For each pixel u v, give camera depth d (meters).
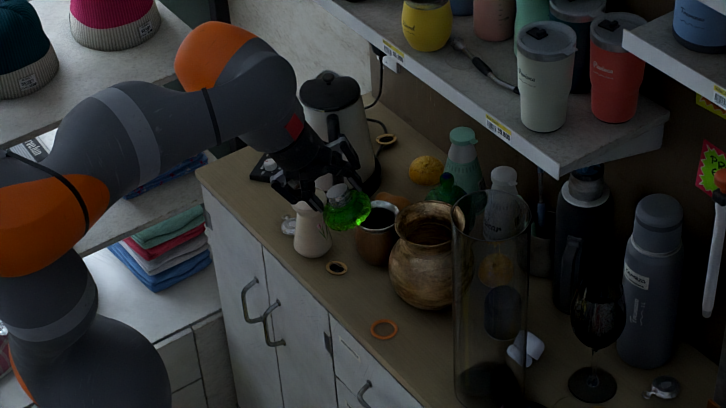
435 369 2.233
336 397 2.535
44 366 1.878
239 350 2.939
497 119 2.035
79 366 1.901
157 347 2.920
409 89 2.714
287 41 3.150
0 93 2.531
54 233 1.603
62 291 1.746
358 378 2.395
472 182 2.491
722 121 1.951
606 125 2.022
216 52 1.801
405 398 2.248
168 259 3.010
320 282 2.416
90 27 2.637
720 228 1.691
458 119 2.596
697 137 2.013
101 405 1.901
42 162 1.644
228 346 2.997
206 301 3.020
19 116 2.493
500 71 2.151
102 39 2.641
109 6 2.607
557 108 1.985
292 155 1.930
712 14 1.714
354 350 2.356
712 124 1.972
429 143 2.725
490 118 2.047
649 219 2.021
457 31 2.252
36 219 1.584
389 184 2.627
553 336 2.278
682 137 2.043
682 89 1.997
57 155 1.650
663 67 1.763
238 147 2.777
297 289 2.475
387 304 2.362
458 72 2.155
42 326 1.758
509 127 2.031
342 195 2.015
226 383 3.111
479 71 2.154
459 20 2.279
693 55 1.756
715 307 2.145
